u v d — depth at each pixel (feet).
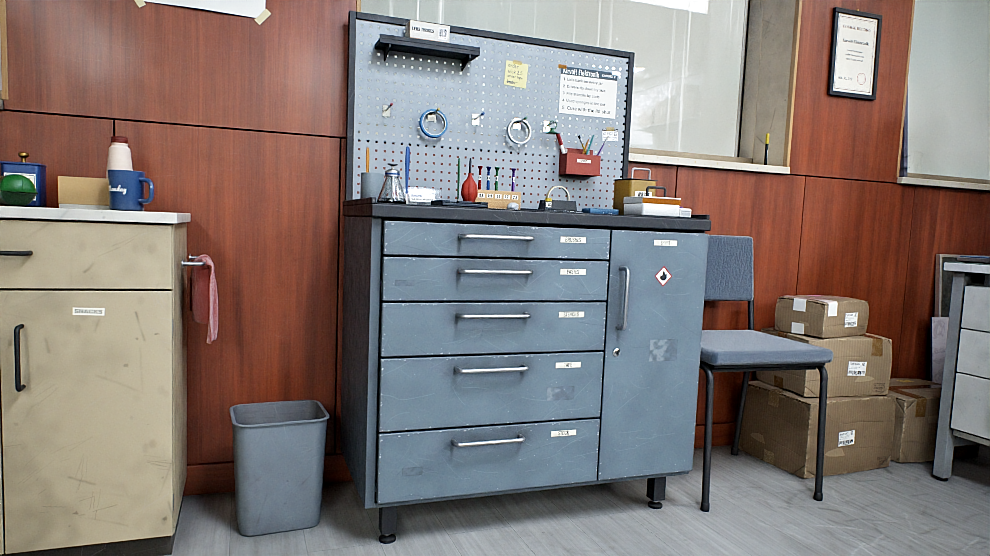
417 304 5.391
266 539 5.693
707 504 6.616
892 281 9.515
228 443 6.619
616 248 5.972
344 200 6.774
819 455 6.994
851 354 7.827
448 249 5.435
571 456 6.023
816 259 8.991
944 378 7.701
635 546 5.838
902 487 7.497
